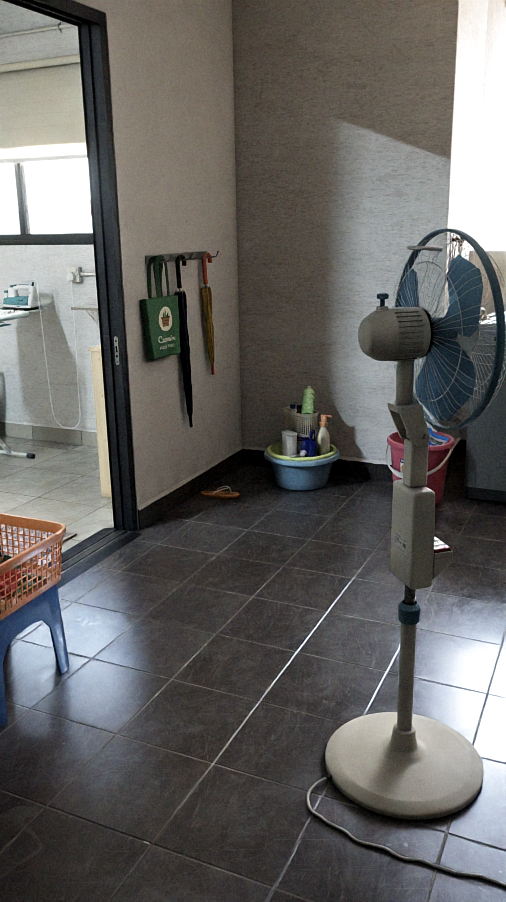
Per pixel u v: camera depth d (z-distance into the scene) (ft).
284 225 13.400
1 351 16.807
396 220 12.586
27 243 15.874
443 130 11.939
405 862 5.580
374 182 12.576
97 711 7.395
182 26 11.509
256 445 14.763
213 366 13.231
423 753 6.467
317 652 8.338
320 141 12.768
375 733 6.781
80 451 16.041
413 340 5.362
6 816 6.094
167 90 11.318
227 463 14.336
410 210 12.454
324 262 13.273
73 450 16.131
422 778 6.230
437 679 7.802
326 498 13.007
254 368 14.356
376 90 12.196
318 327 13.624
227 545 11.176
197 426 13.199
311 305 13.572
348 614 9.135
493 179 15.886
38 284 15.926
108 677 7.951
